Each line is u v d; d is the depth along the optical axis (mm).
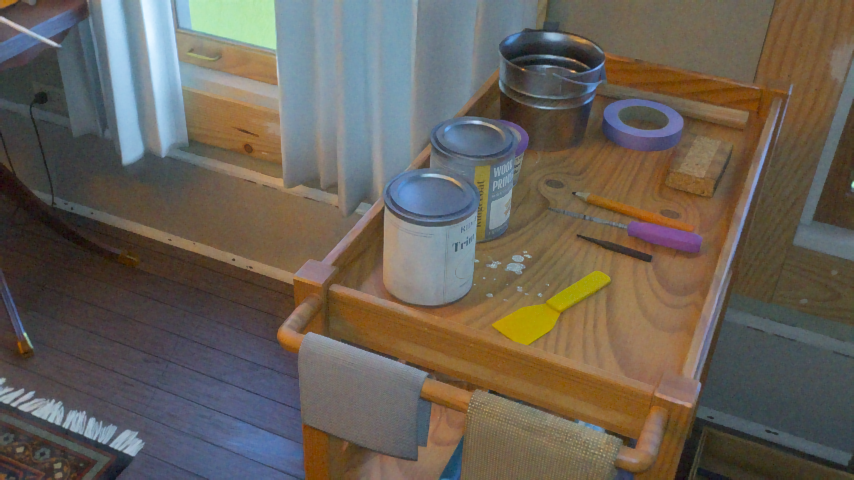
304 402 1023
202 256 2535
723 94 1527
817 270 1829
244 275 2475
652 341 1062
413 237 1039
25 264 2481
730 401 2084
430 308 1095
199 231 2524
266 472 1953
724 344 2010
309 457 1227
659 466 975
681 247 1194
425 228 1028
